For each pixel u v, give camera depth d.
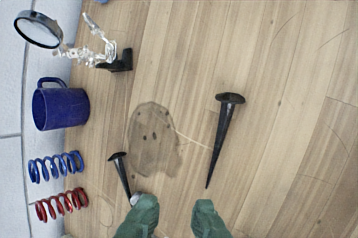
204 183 0.295
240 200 0.267
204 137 0.289
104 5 0.381
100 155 0.426
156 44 0.319
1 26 0.327
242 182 0.264
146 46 0.330
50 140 0.497
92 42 0.410
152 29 0.320
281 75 0.225
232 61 0.256
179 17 0.291
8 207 0.442
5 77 0.366
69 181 0.522
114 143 0.396
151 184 0.352
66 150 0.511
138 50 0.340
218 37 0.263
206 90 0.280
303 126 0.217
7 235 0.453
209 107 0.280
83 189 0.484
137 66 0.344
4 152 0.407
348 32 0.179
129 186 0.385
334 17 0.185
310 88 0.209
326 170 0.206
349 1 0.173
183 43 0.292
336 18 0.184
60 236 0.608
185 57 0.293
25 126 0.433
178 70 0.301
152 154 0.344
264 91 0.238
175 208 0.329
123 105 0.371
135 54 0.345
